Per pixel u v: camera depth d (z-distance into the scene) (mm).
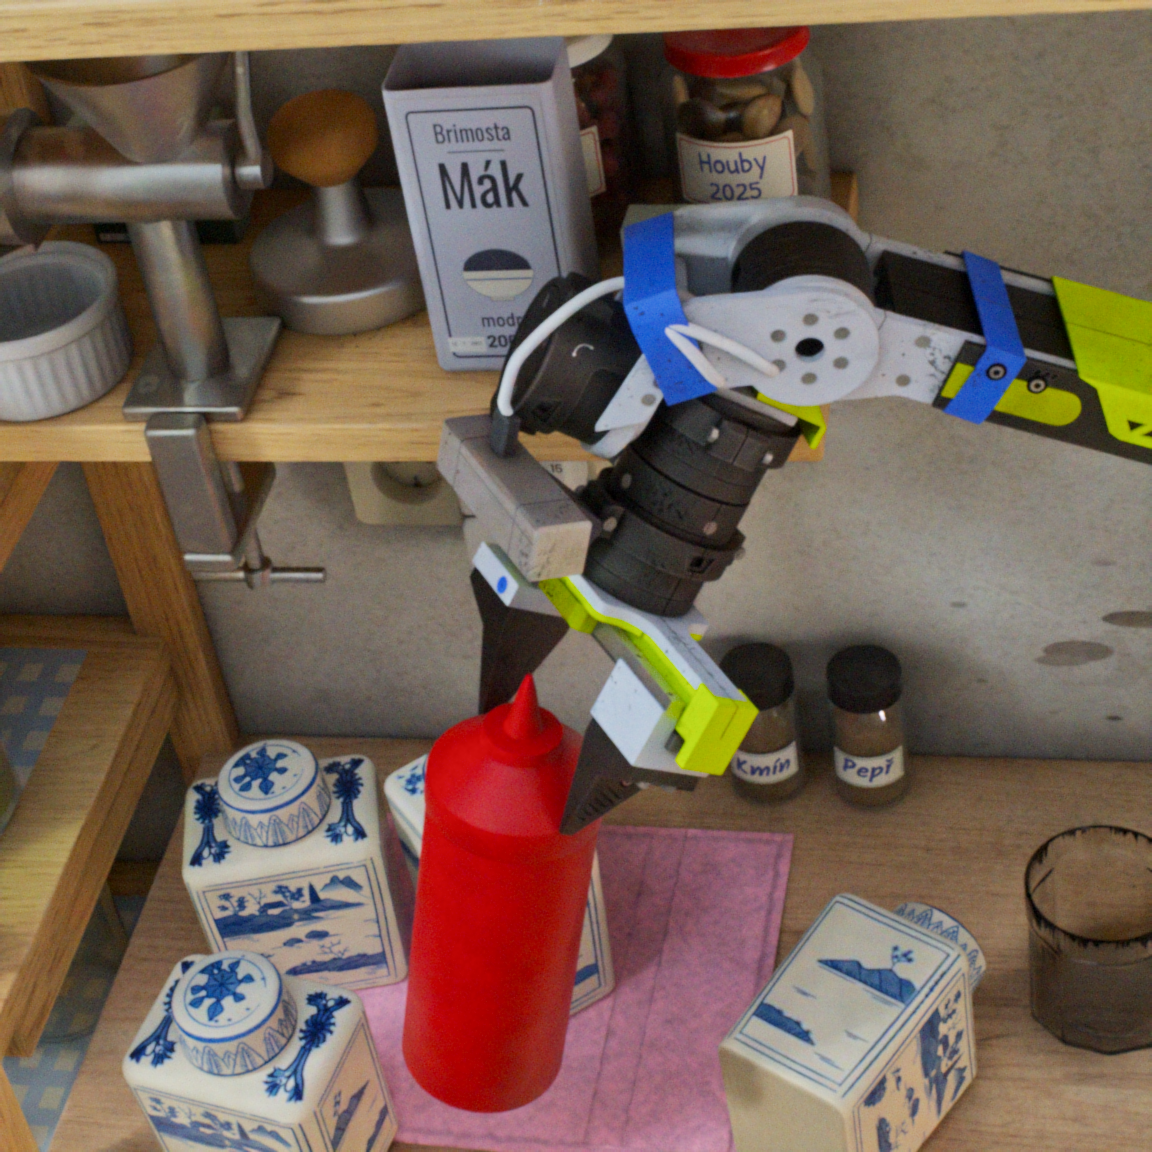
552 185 1033
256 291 1171
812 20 759
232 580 1216
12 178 1088
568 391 947
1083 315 964
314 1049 1184
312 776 1292
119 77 1060
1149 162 1157
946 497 1312
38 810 1374
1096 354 943
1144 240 1185
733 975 1323
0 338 1180
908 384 941
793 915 1353
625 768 969
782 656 1382
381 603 1450
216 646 1503
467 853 1031
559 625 1070
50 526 1465
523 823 1017
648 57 1176
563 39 1030
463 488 976
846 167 1193
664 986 1324
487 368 1103
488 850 1023
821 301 911
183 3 801
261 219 1246
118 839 1410
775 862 1383
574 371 944
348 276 1142
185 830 1321
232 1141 1200
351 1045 1196
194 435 1094
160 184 1045
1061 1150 1206
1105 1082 1234
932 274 961
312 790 1288
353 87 1221
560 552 931
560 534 926
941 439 1287
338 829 1298
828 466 1315
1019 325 950
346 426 1091
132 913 1614
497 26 783
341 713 1519
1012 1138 1216
